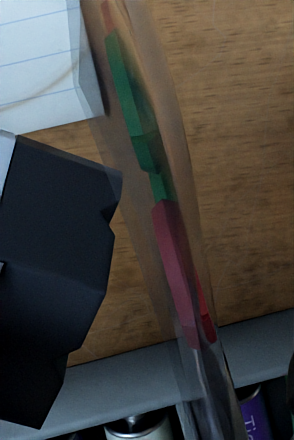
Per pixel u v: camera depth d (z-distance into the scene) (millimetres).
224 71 230
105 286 88
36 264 87
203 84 231
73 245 90
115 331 259
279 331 255
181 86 231
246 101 234
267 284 258
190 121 235
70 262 88
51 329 90
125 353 261
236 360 250
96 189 96
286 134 240
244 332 257
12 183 92
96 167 98
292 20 227
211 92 232
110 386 252
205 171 241
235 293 259
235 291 258
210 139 238
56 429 246
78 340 91
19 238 88
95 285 88
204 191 244
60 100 227
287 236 253
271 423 261
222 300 259
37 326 90
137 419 255
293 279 259
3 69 222
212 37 226
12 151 95
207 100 233
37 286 87
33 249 88
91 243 91
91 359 262
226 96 233
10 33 218
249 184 245
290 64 232
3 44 219
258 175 244
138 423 254
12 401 96
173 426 271
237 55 229
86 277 88
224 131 237
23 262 87
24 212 90
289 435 277
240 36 227
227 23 225
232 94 233
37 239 89
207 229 249
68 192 94
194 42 226
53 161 96
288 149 241
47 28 219
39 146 97
